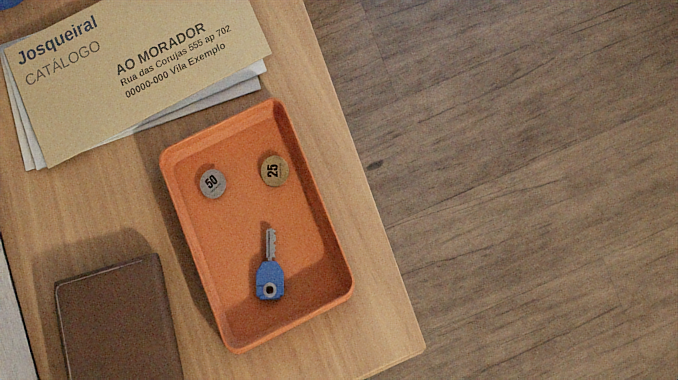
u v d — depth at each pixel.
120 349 0.803
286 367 0.819
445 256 1.658
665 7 1.765
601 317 1.637
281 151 0.858
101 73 0.869
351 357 0.821
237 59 0.874
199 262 0.831
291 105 0.871
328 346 0.823
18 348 0.789
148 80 0.868
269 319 0.825
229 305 0.827
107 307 0.811
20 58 0.872
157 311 0.811
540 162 1.697
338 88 1.724
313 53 0.883
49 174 0.855
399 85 1.727
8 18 0.888
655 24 1.757
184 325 0.826
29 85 0.866
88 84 0.867
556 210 1.678
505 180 1.689
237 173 0.853
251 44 0.877
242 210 0.846
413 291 1.644
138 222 0.846
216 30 0.880
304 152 0.861
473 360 1.619
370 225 0.847
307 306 0.828
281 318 0.825
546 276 1.652
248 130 0.862
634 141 1.707
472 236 1.666
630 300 1.644
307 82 0.876
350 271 0.816
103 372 0.799
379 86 1.726
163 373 0.799
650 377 1.615
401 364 1.616
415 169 1.692
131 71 0.870
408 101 1.720
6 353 0.750
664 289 1.649
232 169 0.854
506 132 1.709
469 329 1.630
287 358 0.821
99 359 0.801
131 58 0.873
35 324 0.825
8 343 0.765
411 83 1.728
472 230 1.668
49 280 0.834
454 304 1.639
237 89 0.872
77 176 0.855
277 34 0.886
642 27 1.756
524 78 1.732
